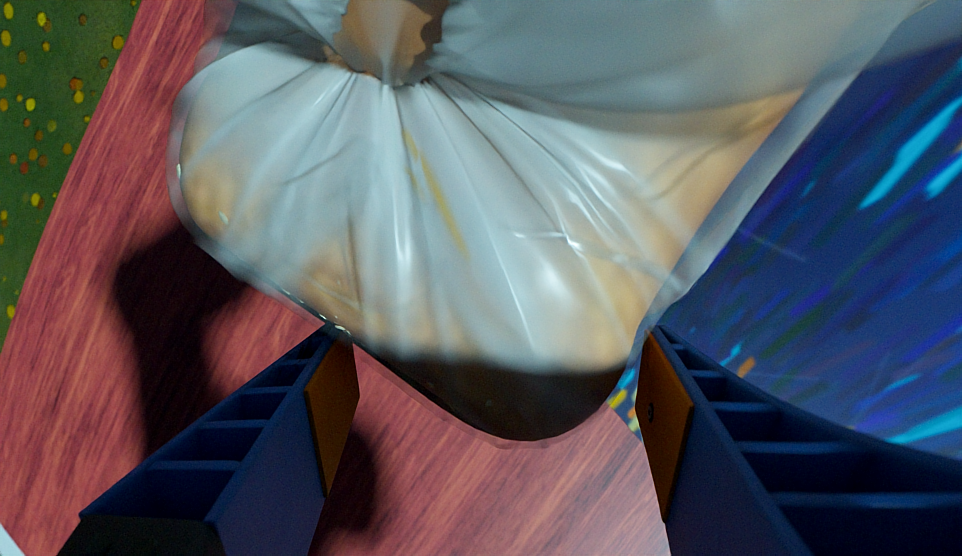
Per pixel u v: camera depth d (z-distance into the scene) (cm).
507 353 8.5
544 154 6.4
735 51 5.8
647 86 5.6
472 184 6.9
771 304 22.0
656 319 24.6
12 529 50.3
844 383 21.7
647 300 7.5
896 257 20.2
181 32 31.0
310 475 10.3
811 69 6.0
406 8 6.8
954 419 20.8
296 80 7.4
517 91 5.6
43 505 47.5
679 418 7.3
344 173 7.7
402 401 32.6
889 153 19.7
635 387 26.1
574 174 6.3
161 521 7.3
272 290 34.0
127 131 34.8
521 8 5.5
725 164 6.3
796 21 5.7
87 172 37.1
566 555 30.6
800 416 5.8
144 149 34.7
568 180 6.4
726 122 6.0
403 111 7.0
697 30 5.2
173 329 37.7
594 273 7.3
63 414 43.9
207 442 9.4
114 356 40.3
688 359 8.0
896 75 19.3
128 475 8.6
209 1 29.6
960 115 19.1
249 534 8.0
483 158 6.8
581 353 7.9
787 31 5.7
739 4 5.1
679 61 5.9
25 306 42.9
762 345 22.5
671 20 5.2
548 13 5.4
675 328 24.2
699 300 23.3
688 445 7.1
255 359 35.8
